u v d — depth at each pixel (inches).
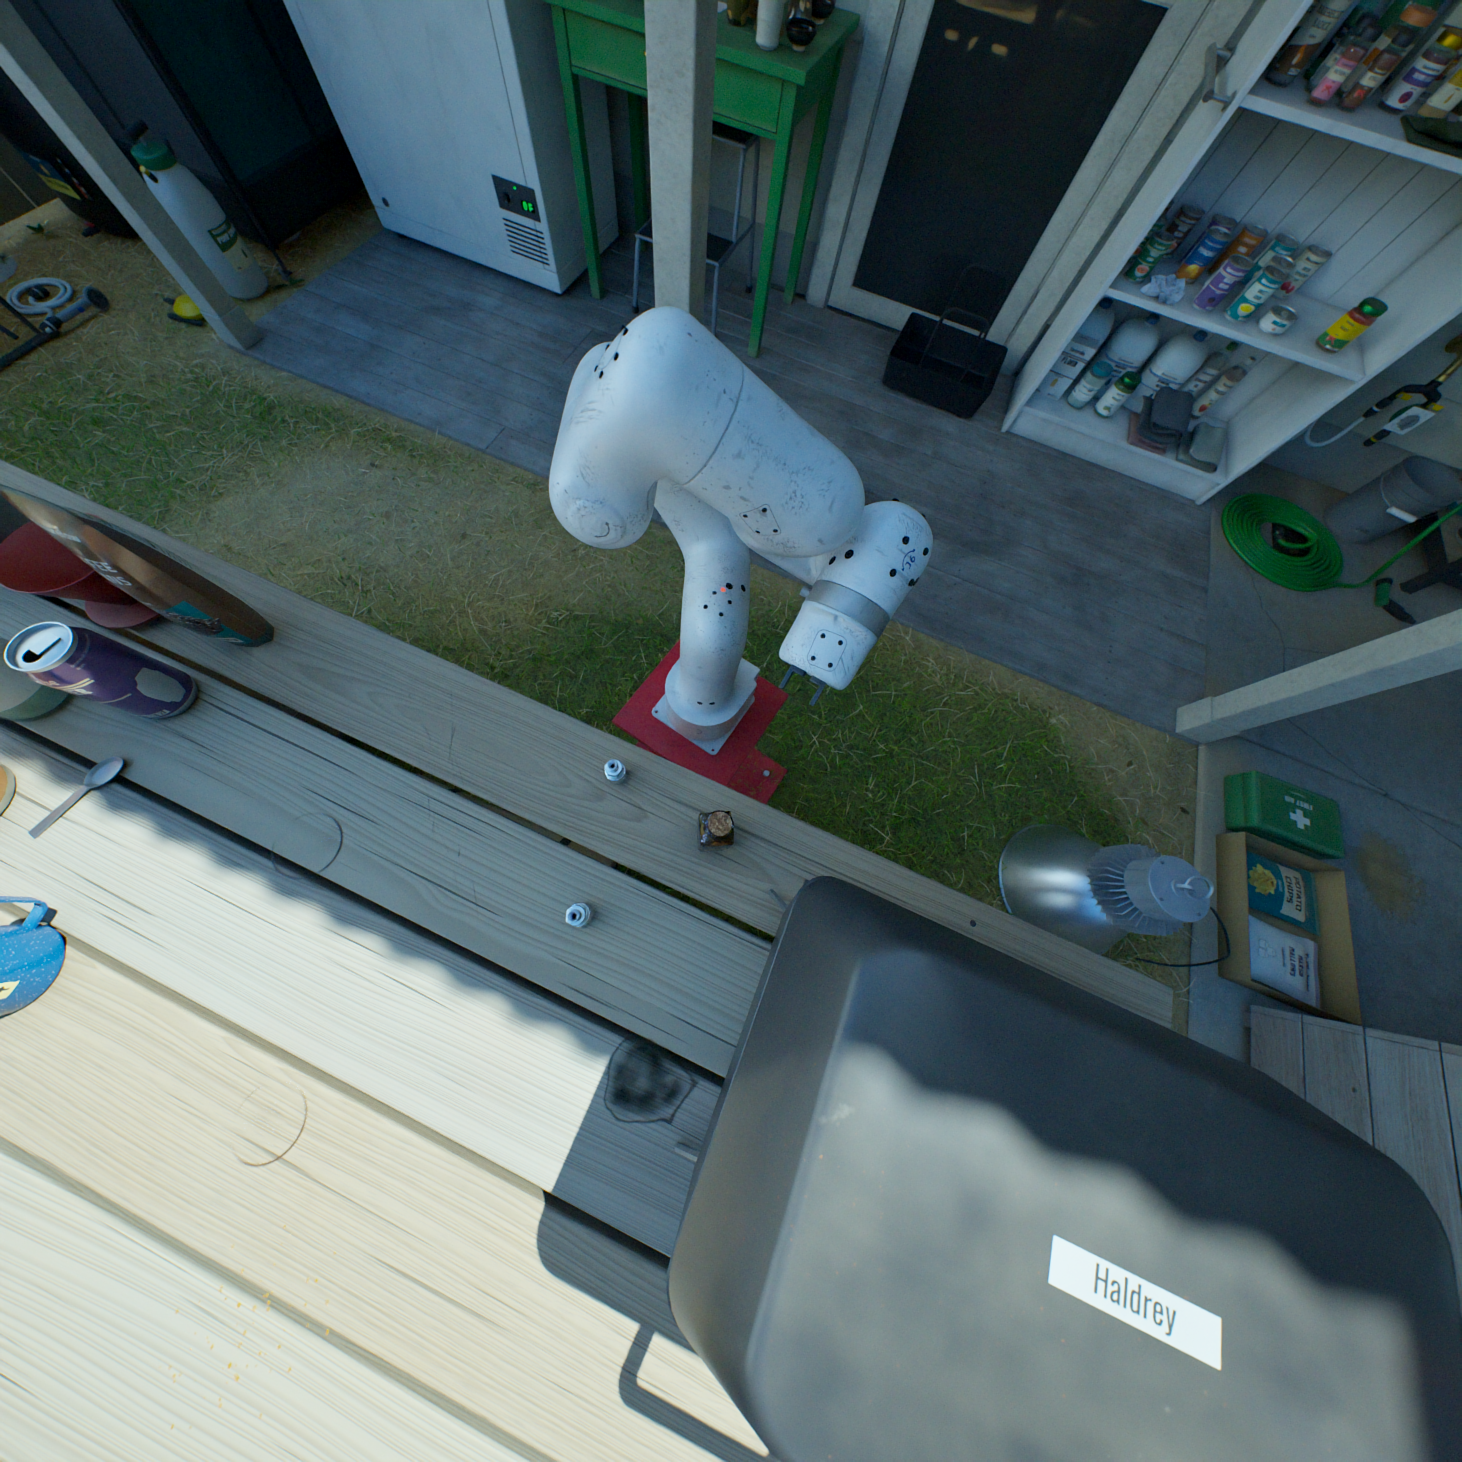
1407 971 50.73
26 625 22.00
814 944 12.35
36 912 17.32
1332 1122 11.09
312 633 23.02
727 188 76.34
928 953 10.83
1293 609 67.98
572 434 11.24
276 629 22.94
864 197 70.73
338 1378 14.41
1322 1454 8.37
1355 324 53.95
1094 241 64.89
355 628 23.30
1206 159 55.52
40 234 74.92
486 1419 14.37
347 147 77.66
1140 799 55.63
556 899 19.67
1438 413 66.30
